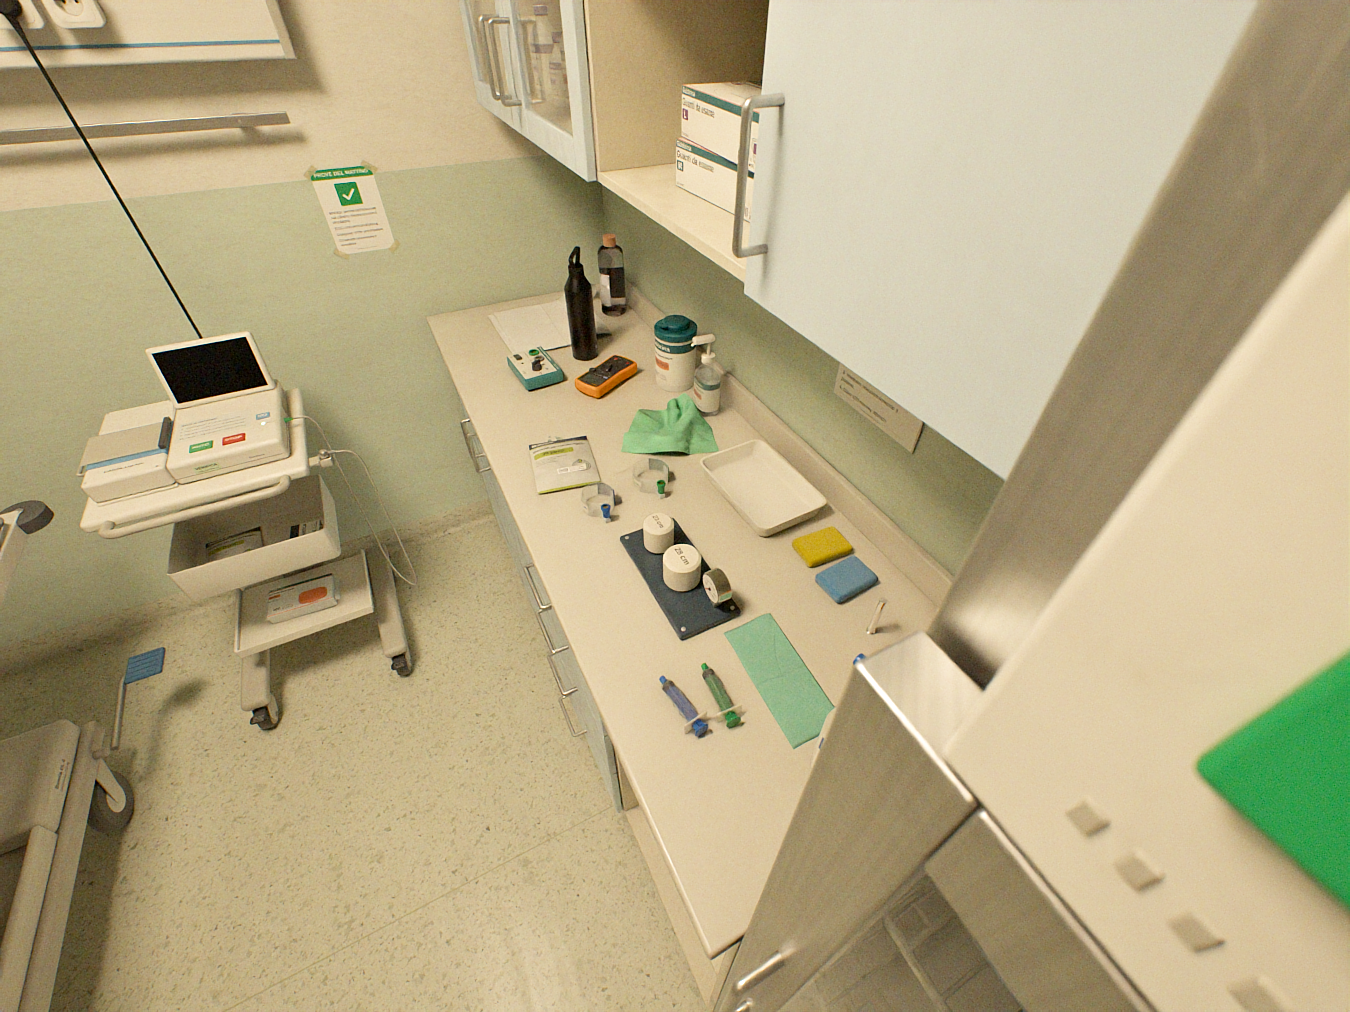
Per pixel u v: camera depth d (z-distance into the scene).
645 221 1.640
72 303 1.426
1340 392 0.076
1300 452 0.081
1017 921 0.168
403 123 1.511
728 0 0.919
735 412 1.466
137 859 1.513
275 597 1.766
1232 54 0.104
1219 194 0.110
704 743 0.848
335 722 1.789
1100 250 0.332
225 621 2.052
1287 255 0.104
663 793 0.796
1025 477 0.166
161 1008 1.302
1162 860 0.120
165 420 1.386
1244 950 0.110
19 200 1.282
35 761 1.370
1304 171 0.099
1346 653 0.081
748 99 0.506
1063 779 0.136
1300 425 0.080
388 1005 1.311
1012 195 0.366
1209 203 0.112
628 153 0.990
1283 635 0.089
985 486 0.882
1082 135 0.322
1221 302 0.115
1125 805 0.124
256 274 1.563
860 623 1.005
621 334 1.759
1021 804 0.151
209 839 1.550
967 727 0.161
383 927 1.416
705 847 0.749
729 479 1.274
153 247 1.432
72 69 1.204
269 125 1.358
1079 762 0.131
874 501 1.126
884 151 0.441
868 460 1.105
